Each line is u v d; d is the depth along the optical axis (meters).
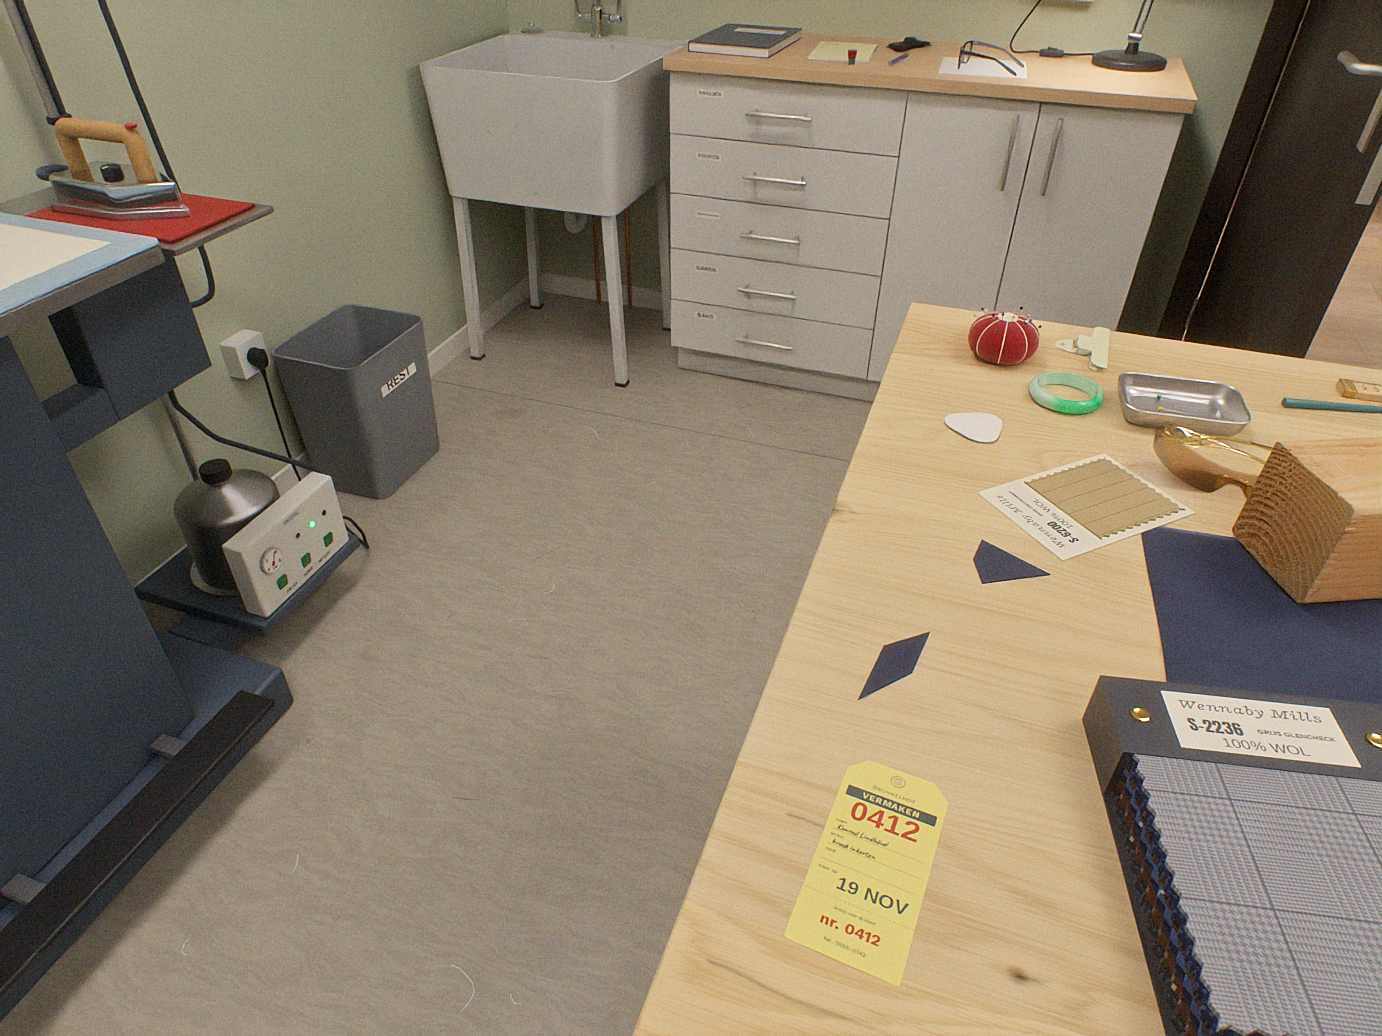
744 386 2.743
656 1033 0.420
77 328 1.320
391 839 1.505
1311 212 1.696
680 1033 0.420
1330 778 0.487
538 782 1.597
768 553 2.109
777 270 2.474
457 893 1.430
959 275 2.314
